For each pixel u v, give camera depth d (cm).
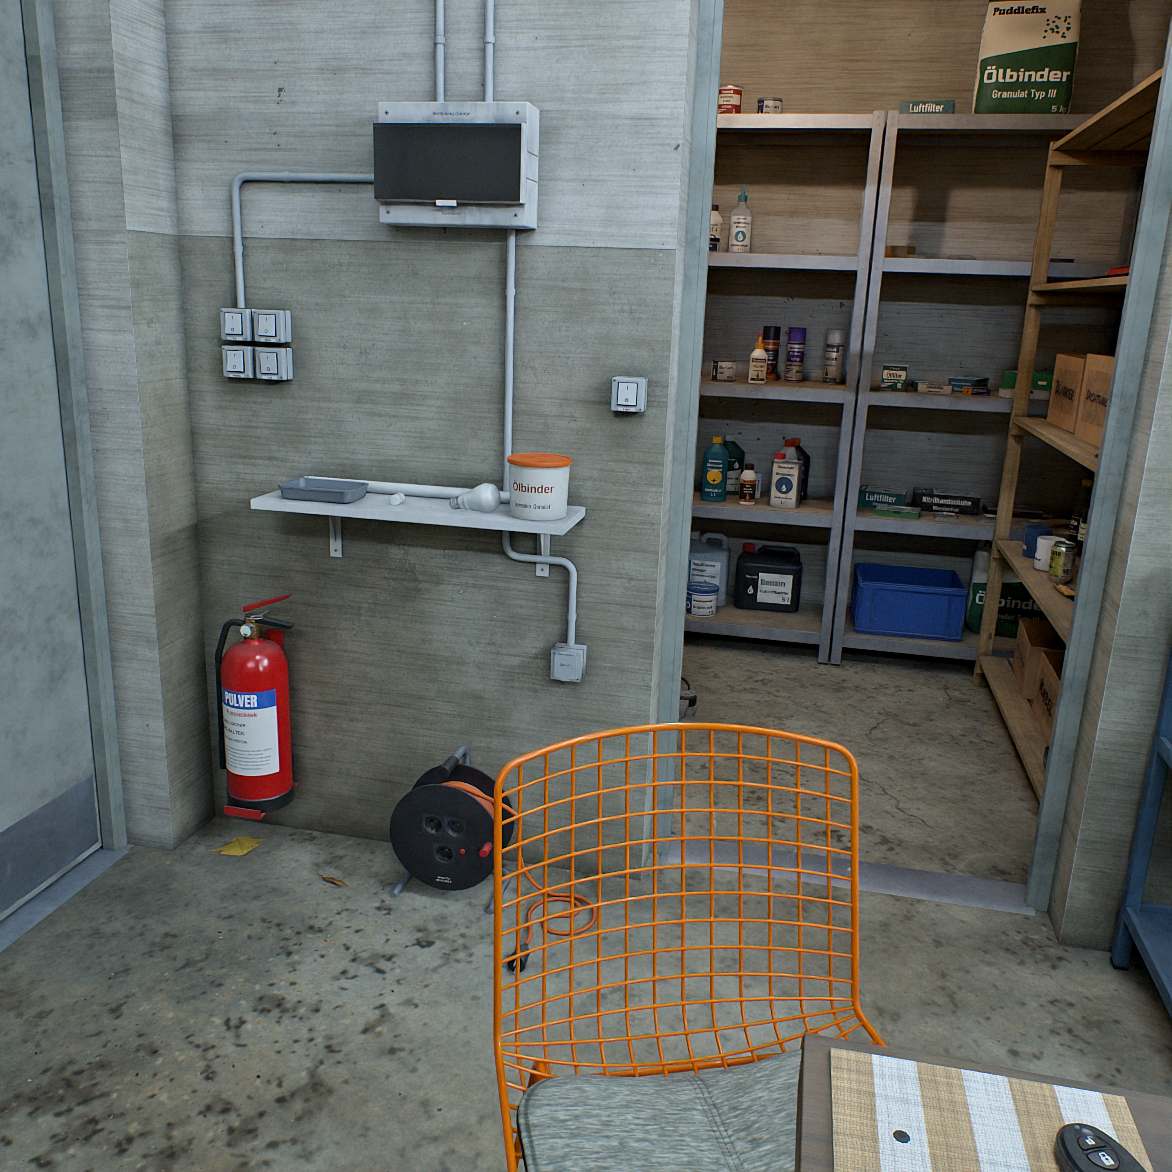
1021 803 282.1
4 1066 174.7
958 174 369.5
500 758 237.6
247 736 230.9
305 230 216.3
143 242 211.7
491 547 225.1
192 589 240.2
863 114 336.6
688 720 329.3
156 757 236.7
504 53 198.9
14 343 200.9
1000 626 384.8
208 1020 187.4
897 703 350.1
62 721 224.2
